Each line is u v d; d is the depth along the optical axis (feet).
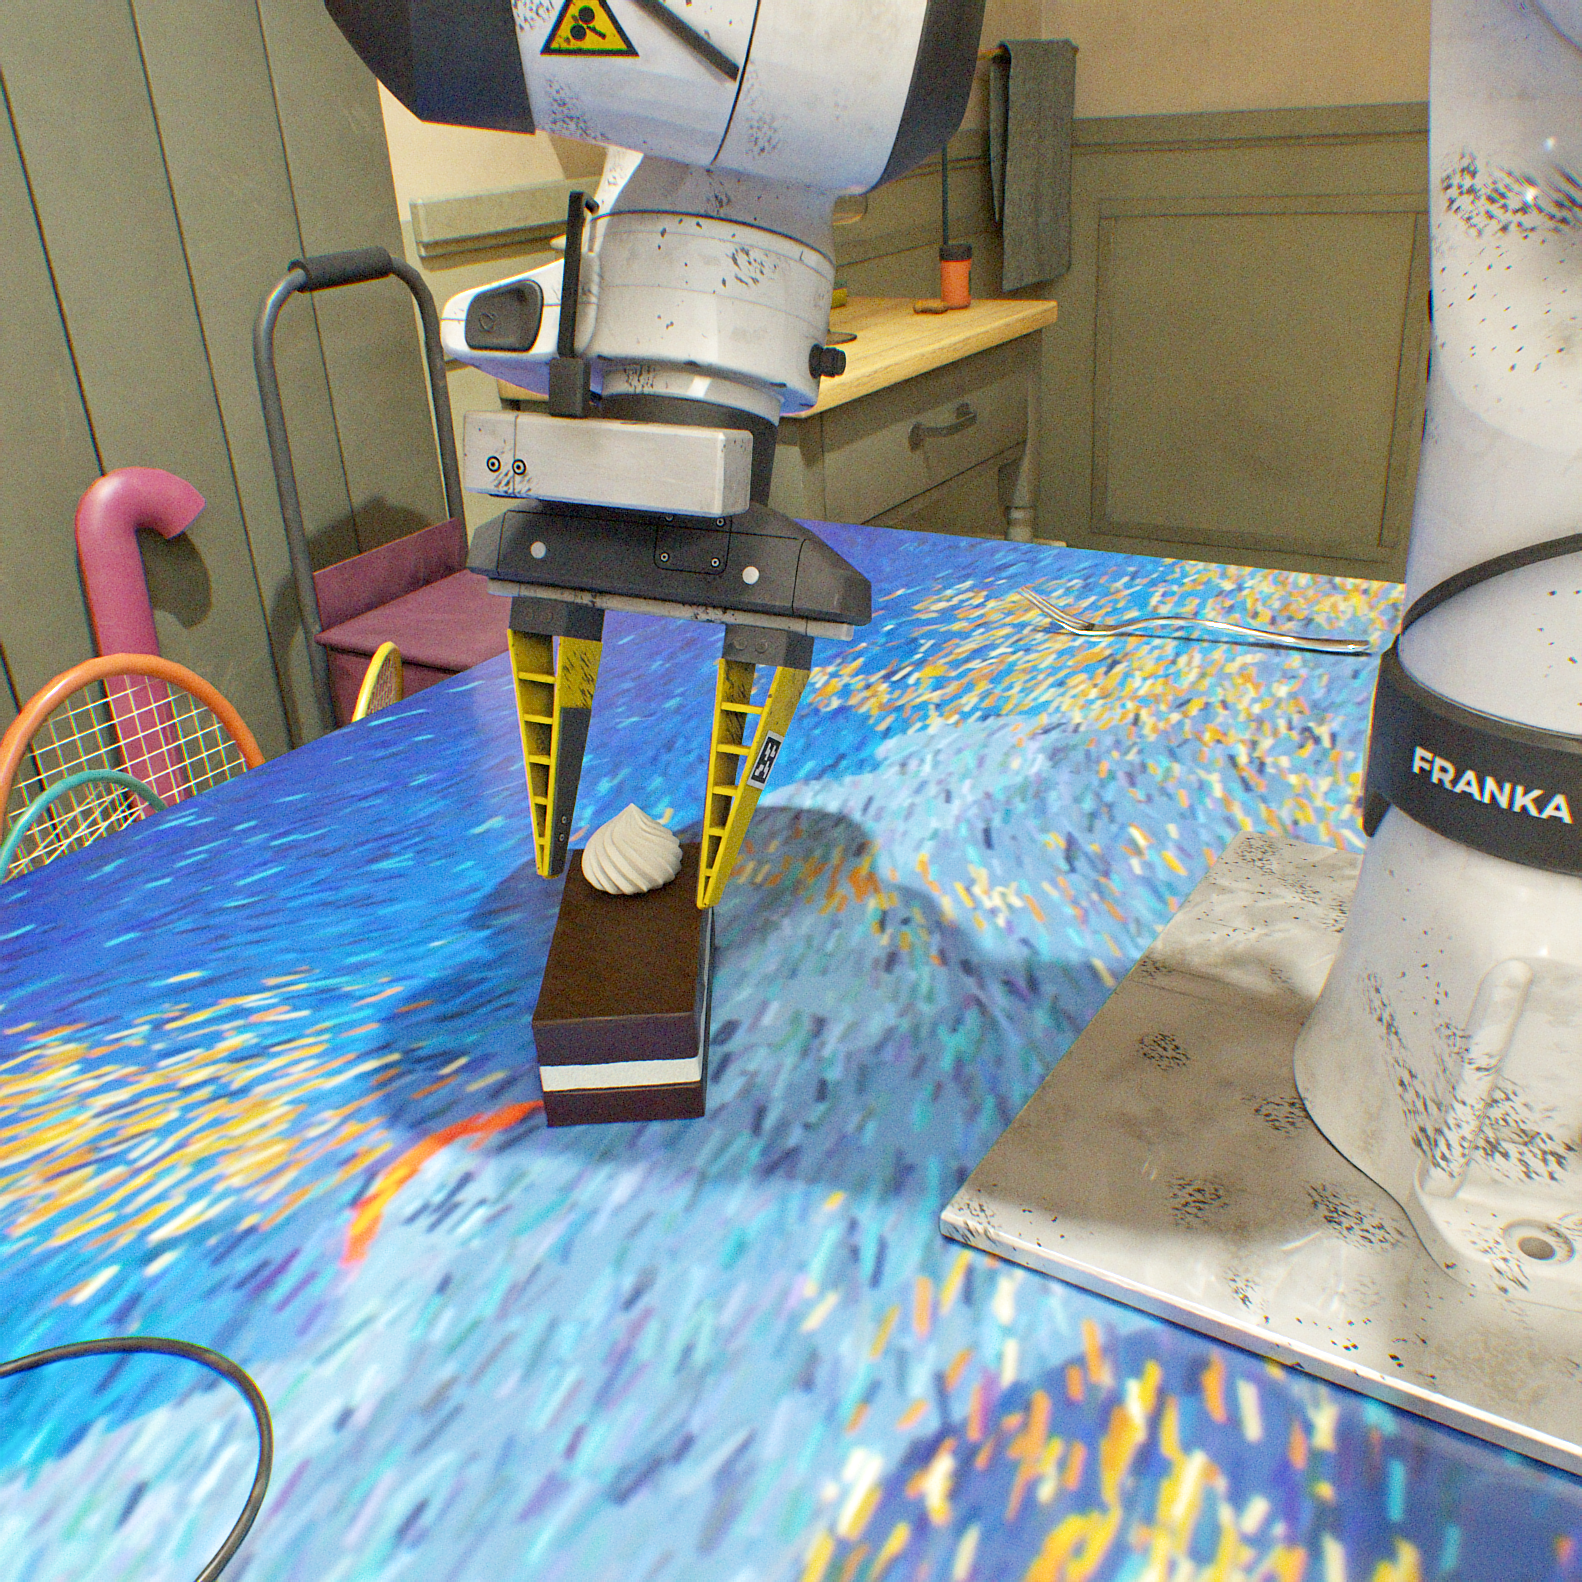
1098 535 9.726
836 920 1.957
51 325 3.989
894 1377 1.260
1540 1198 1.305
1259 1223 1.361
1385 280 8.225
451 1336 1.333
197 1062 1.748
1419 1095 1.332
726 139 1.376
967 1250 1.392
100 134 4.006
